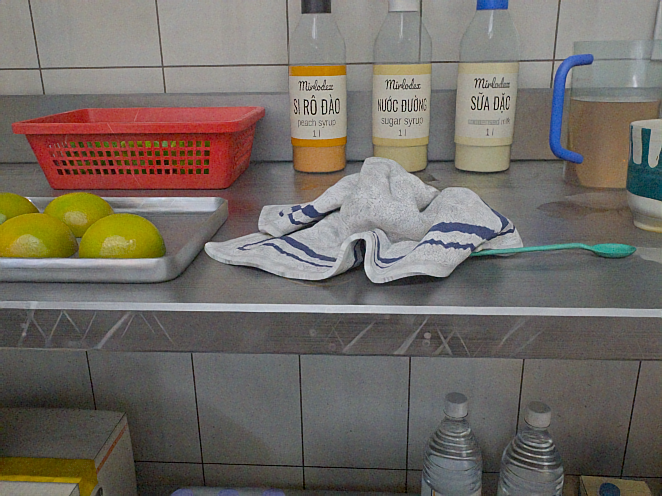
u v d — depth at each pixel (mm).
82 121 893
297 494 1102
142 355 1085
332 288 440
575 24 860
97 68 926
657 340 400
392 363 1055
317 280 456
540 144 901
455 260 449
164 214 634
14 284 459
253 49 901
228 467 1152
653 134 525
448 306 406
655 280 444
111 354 1089
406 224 495
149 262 445
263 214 625
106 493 887
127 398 1117
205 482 1167
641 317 395
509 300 414
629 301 409
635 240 536
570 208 645
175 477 1168
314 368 1069
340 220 507
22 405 1138
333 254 498
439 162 916
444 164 900
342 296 426
